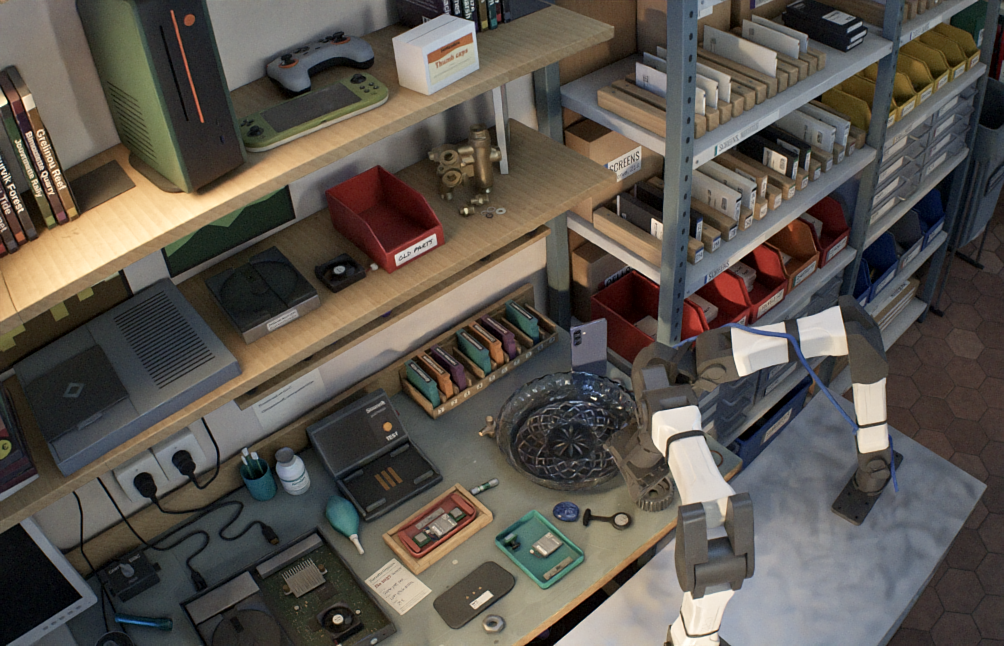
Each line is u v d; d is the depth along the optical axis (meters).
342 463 1.601
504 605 1.384
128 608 1.413
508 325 1.857
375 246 1.312
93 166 1.126
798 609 1.320
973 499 1.422
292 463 1.563
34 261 0.963
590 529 1.486
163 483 1.486
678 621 1.151
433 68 1.145
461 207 1.435
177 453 1.473
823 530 1.435
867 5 1.800
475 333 1.795
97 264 0.943
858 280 2.459
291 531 1.537
